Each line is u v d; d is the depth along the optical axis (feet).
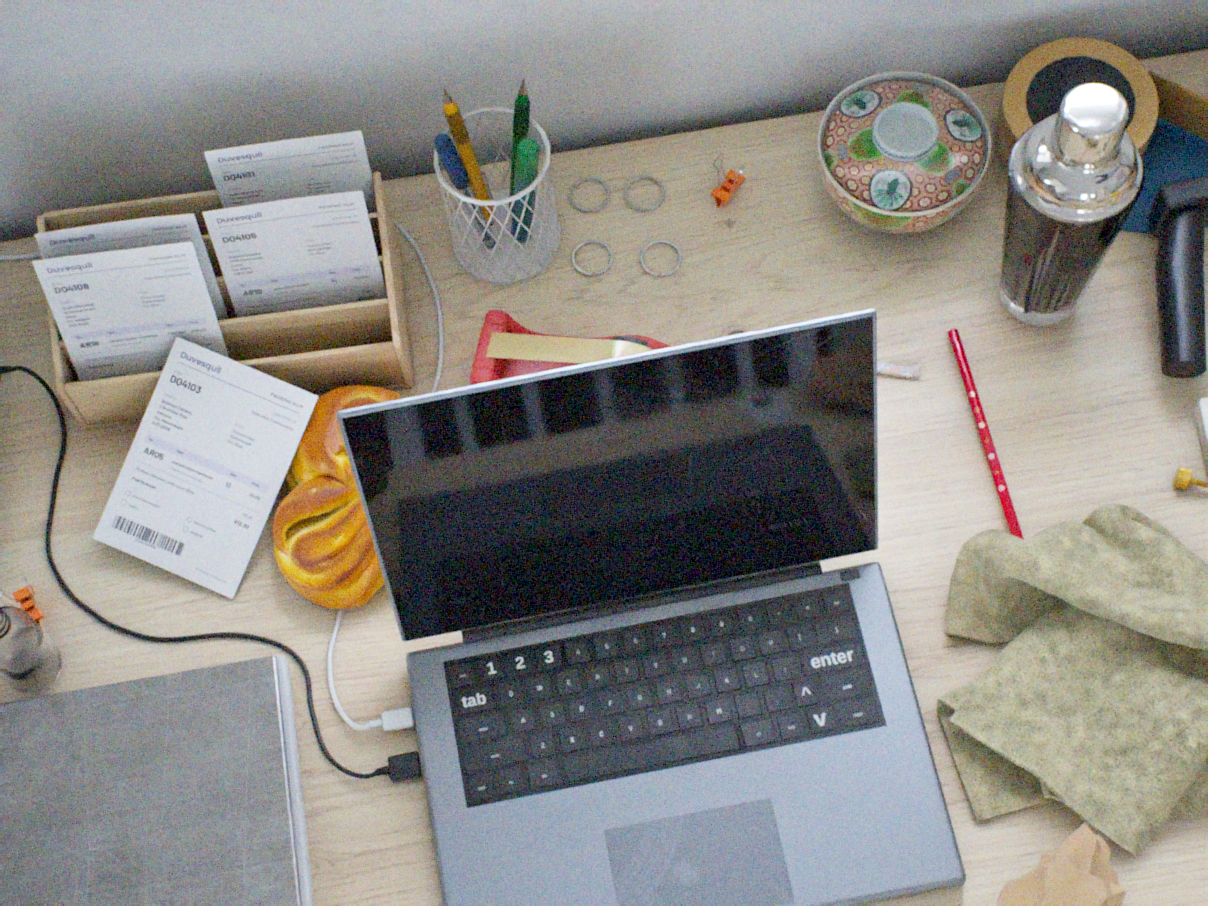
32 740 4.030
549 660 4.089
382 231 4.284
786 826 3.908
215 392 4.270
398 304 4.341
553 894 3.880
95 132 4.474
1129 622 3.913
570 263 4.575
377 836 4.007
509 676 4.085
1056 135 3.861
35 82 4.282
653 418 3.751
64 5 4.071
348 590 4.186
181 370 4.276
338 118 4.561
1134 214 4.518
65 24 4.125
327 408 4.277
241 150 4.189
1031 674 3.982
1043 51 4.513
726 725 4.007
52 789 3.981
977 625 4.098
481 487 3.814
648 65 4.552
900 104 4.384
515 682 4.073
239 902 3.853
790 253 4.547
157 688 4.061
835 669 4.040
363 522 4.158
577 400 3.687
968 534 4.210
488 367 4.264
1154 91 4.444
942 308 4.456
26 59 4.208
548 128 4.720
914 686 4.070
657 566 4.059
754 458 3.872
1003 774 3.960
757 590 4.132
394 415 3.643
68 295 4.180
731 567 4.097
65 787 3.981
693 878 3.874
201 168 4.660
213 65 4.319
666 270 4.549
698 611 4.121
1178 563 3.988
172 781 3.971
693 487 3.905
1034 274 4.185
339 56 4.355
